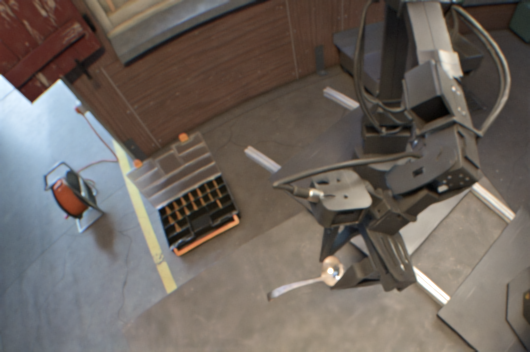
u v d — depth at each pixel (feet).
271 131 5.188
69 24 2.105
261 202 5.012
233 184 5.058
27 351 4.742
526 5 4.745
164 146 5.186
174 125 4.863
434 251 2.184
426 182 0.848
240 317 2.132
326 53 4.982
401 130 1.702
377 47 5.061
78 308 4.828
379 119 1.598
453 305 2.053
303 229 2.200
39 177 5.196
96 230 4.996
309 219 2.209
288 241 2.190
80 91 3.110
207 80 4.346
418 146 2.159
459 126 0.760
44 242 4.993
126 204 5.046
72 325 4.794
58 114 5.430
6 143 5.393
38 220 5.058
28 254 4.970
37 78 2.369
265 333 2.120
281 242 2.189
